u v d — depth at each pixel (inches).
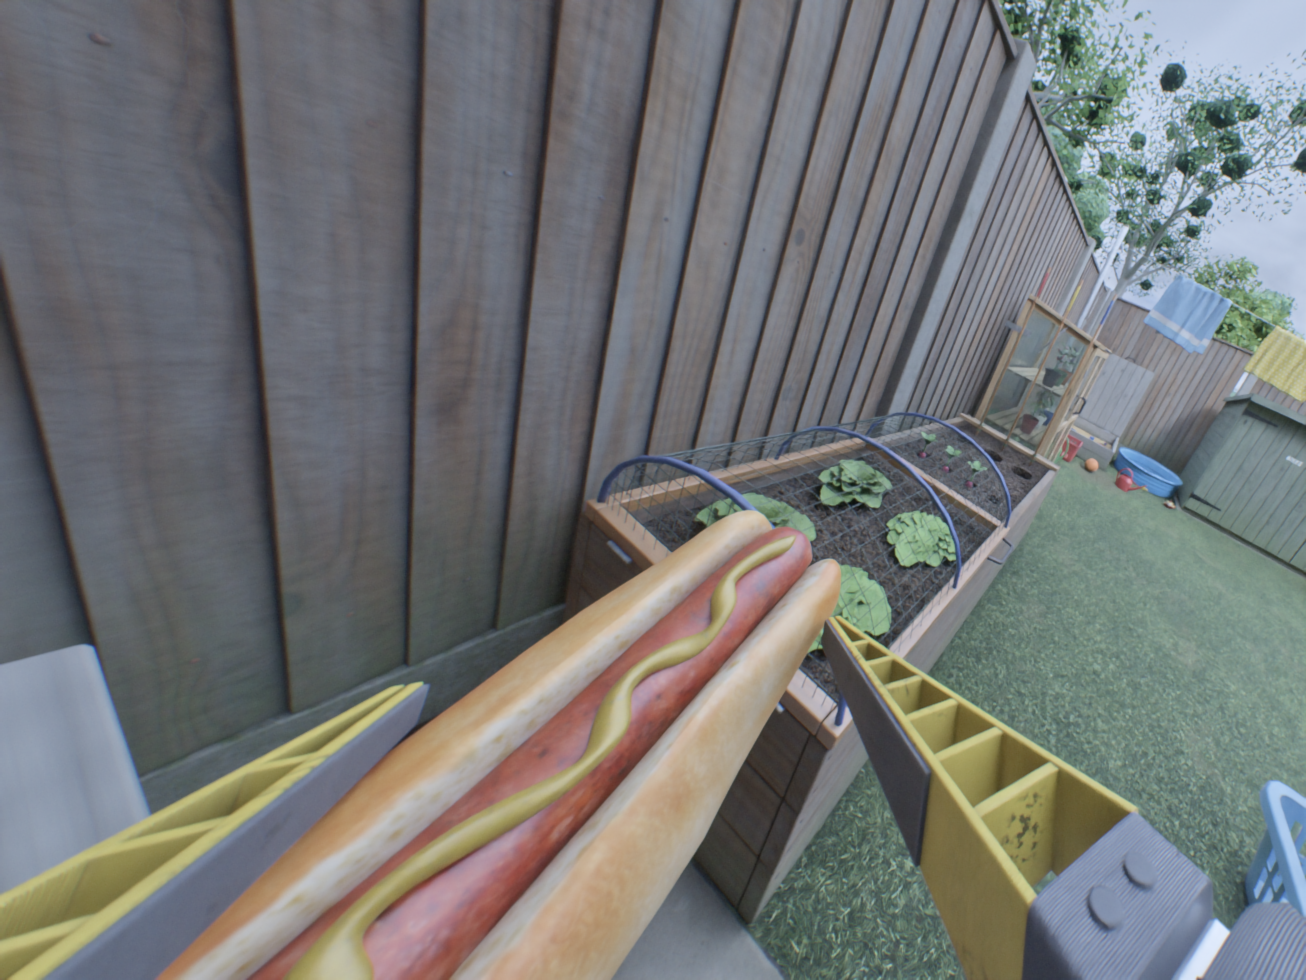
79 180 11.59
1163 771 44.93
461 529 22.85
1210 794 44.81
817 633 5.11
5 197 10.94
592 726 3.18
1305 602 113.94
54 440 12.83
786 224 31.42
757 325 33.41
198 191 13.06
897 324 50.48
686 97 22.47
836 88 29.47
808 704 19.95
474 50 16.07
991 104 46.63
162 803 18.03
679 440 32.10
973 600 49.71
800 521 33.36
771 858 22.10
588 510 25.19
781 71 26.07
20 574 13.46
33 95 10.72
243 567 17.21
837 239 36.17
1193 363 171.78
